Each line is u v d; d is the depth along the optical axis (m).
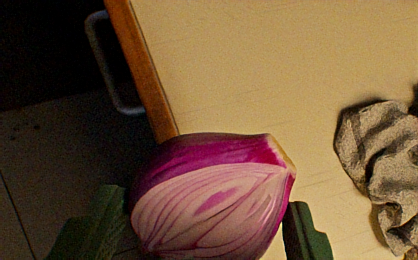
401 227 0.366
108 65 0.408
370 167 0.356
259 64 0.346
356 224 0.365
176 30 0.331
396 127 0.346
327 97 0.359
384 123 0.353
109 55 1.144
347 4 0.363
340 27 0.362
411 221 0.357
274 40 0.349
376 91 0.369
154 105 0.305
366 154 0.347
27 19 1.101
